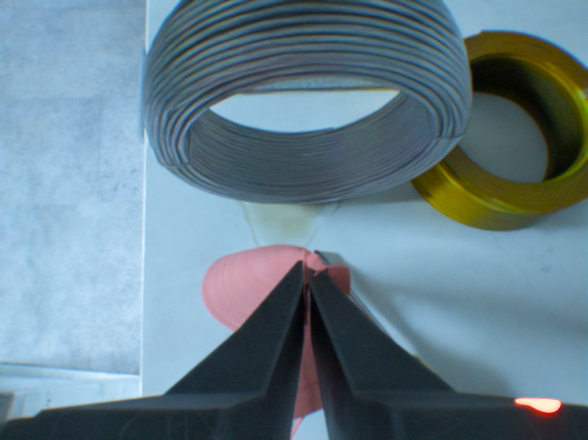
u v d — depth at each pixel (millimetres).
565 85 366
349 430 76
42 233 1089
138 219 1118
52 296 1045
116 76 1240
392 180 324
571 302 361
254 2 191
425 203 378
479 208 341
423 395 64
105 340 1024
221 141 327
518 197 325
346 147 349
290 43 187
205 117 318
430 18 211
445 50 210
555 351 347
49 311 1034
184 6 221
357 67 198
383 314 346
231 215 362
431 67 204
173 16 226
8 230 1085
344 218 369
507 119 411
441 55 207
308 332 125
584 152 346
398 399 58
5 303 1033
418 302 351
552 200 326
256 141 350
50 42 1259
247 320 93
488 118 410
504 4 454
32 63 1234
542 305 358
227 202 365
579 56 440
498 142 402
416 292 354
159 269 344
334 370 85
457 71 219
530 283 363
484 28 442
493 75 393
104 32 1282
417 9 204
